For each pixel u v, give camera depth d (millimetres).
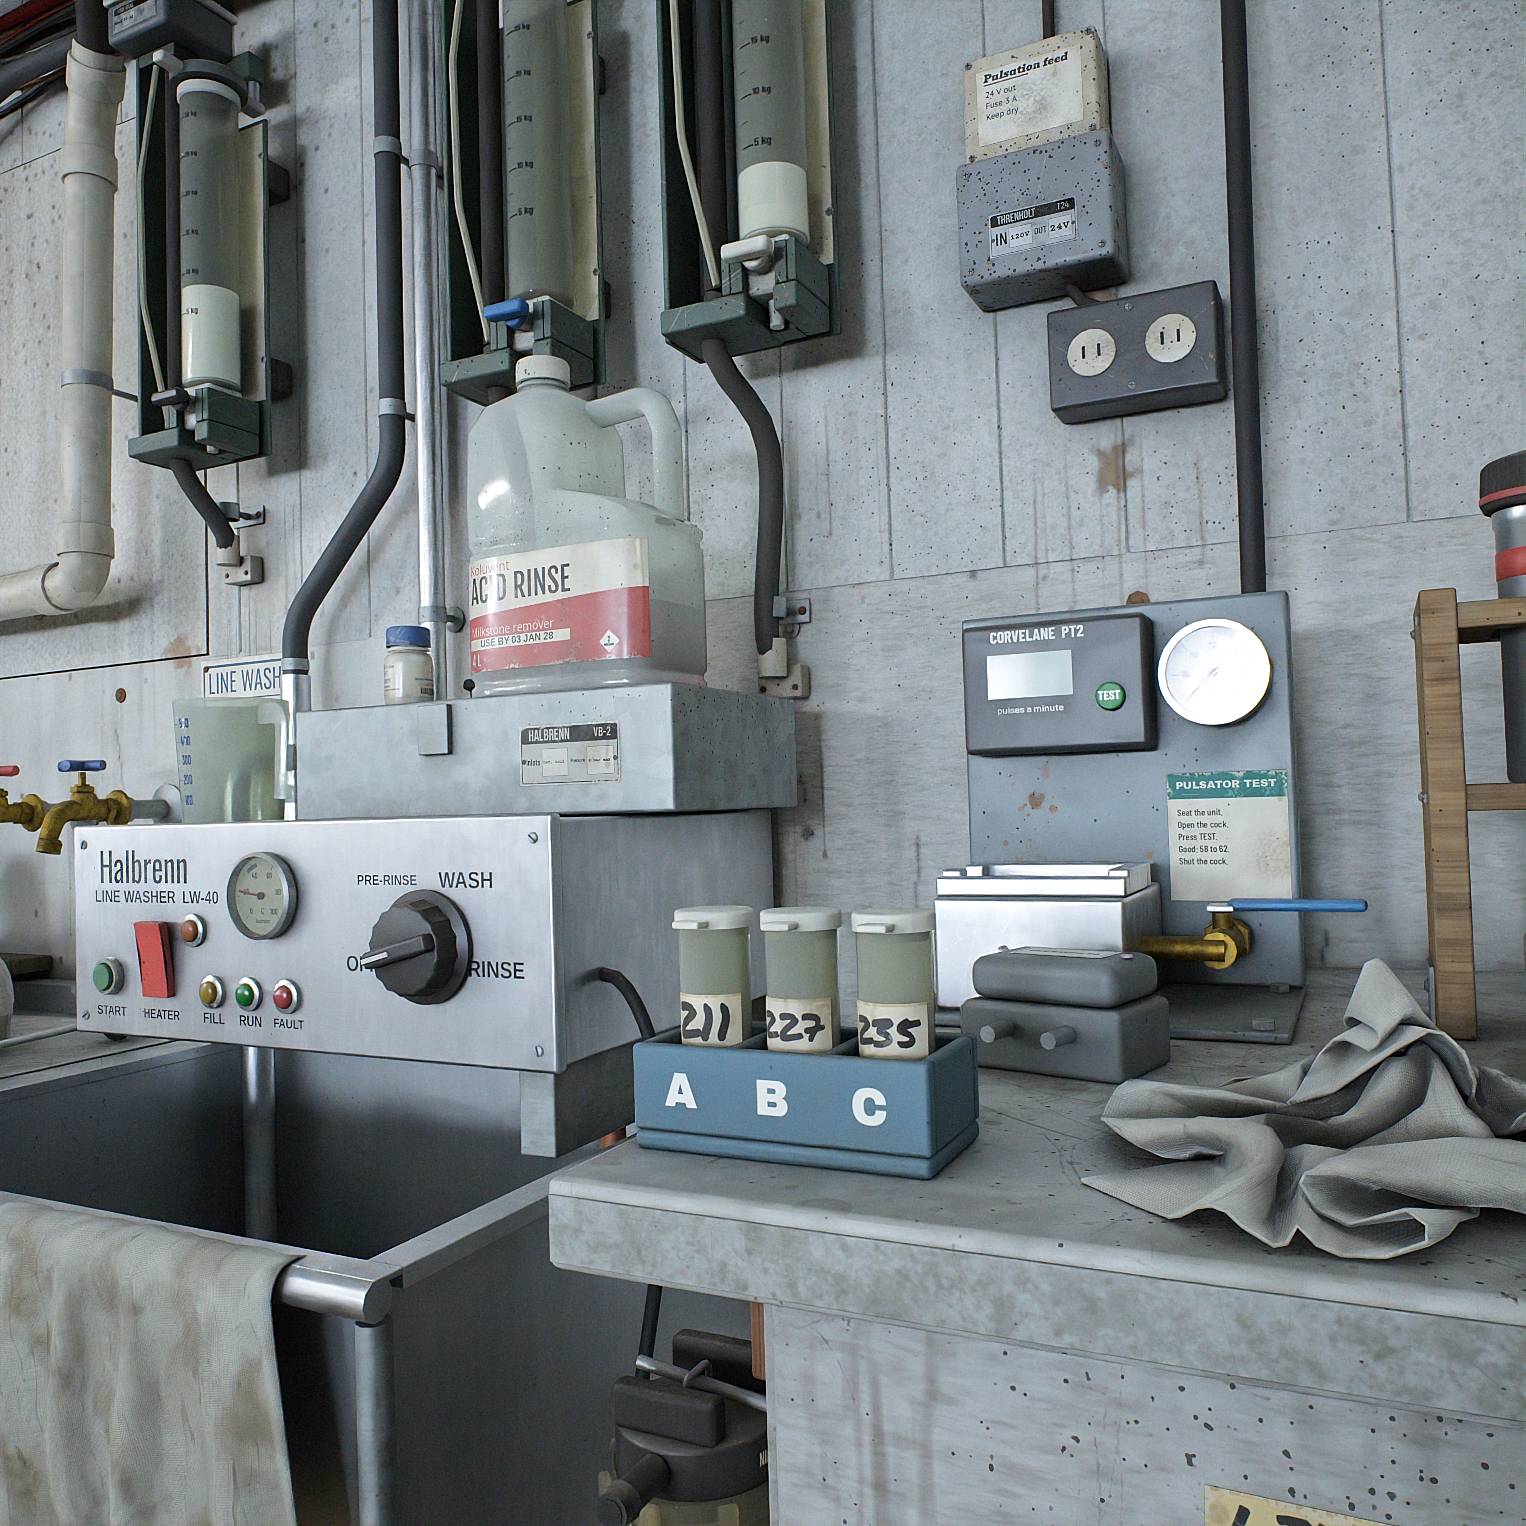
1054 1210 407
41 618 1623
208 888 960
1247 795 811
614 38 1236
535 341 1103
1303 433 947
